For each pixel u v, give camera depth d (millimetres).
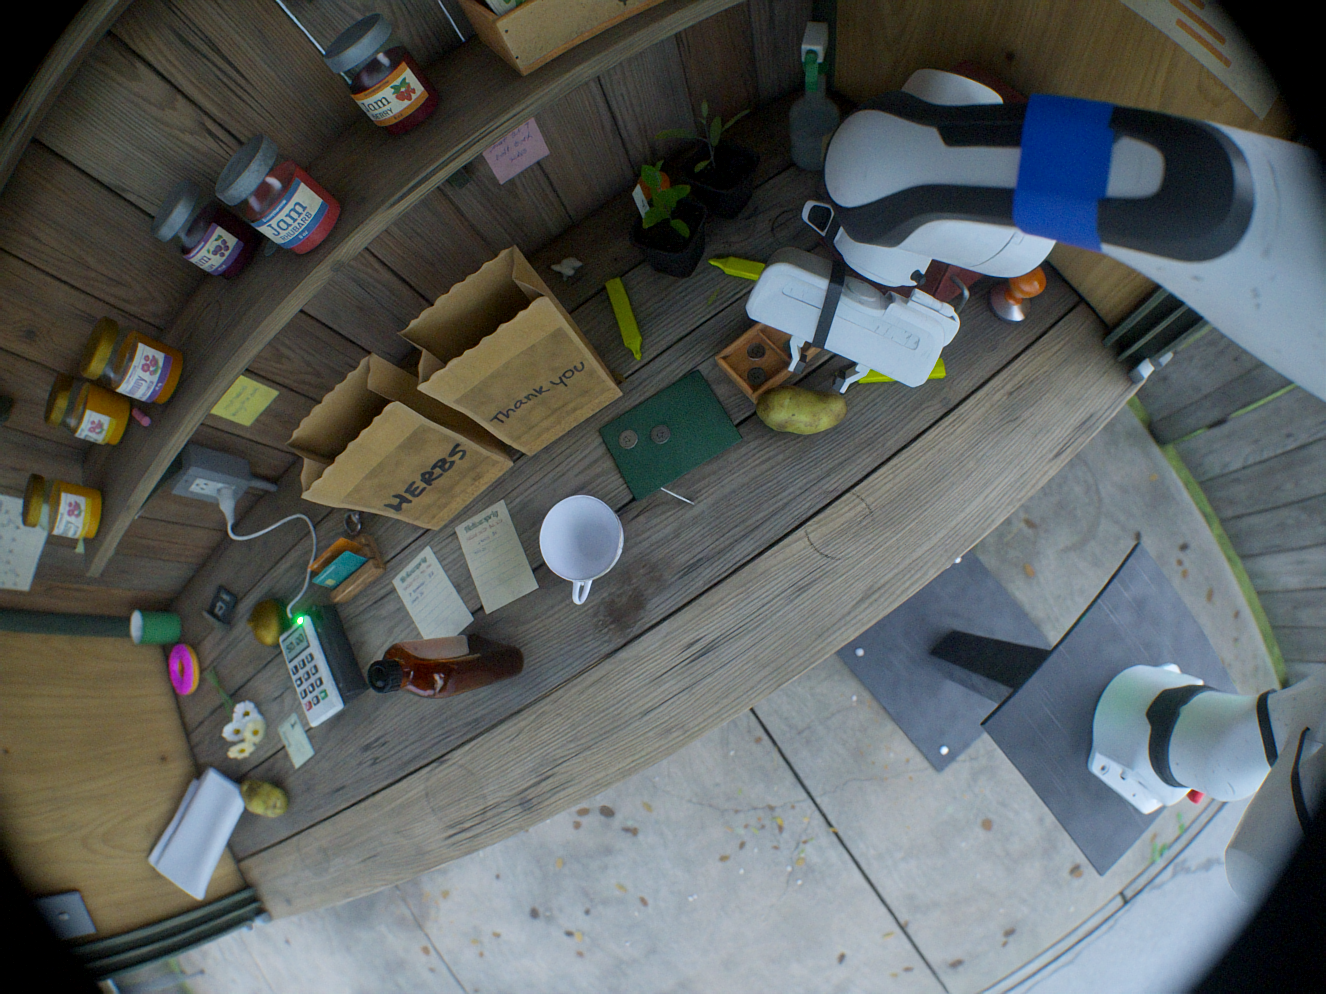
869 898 1092
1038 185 155
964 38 403
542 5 305
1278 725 203
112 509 405
